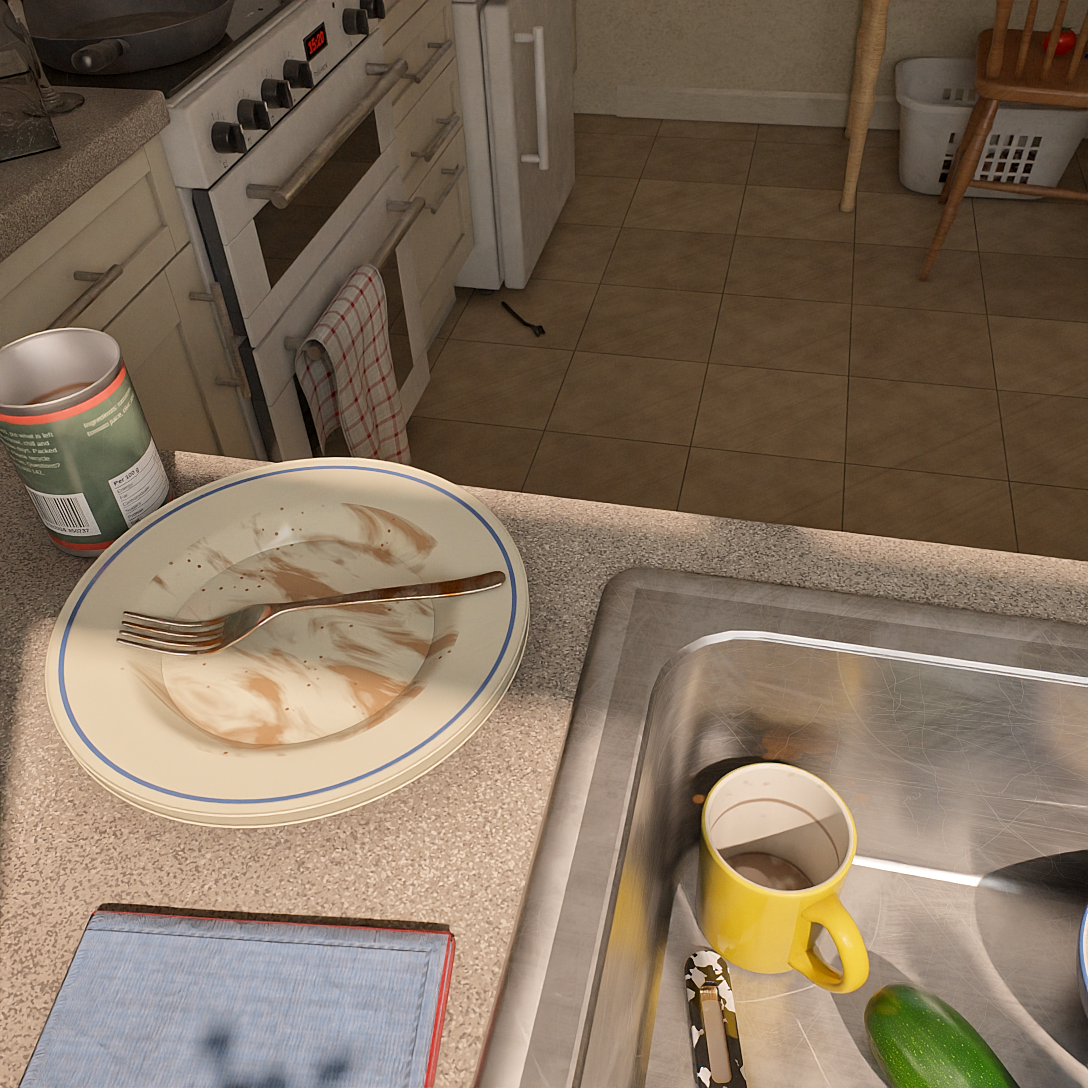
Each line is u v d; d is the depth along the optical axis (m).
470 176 2.339
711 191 2.940
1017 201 2.814
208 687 0.513
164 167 1.217
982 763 0.559
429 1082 0.382
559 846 0.453
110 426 0.563
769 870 0.621
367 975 0.410
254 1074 0.384
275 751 0.469
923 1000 0.520
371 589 0.557
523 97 2.276
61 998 0.409
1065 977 0.575
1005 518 1.916
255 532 0.582
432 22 2.020
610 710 0.507
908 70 2.901
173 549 0.566
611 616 0.550
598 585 0.572
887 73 3.101
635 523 0.608
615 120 3.338
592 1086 0.414
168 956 0.419
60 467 0.560
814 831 0.586
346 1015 0.399
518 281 2.496
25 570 0.602
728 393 2.237
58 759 0.504
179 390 1.322
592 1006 0.407
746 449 2.096
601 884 0.441
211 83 1.229
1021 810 0.575
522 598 0.521
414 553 0.567
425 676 0.498
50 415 0.538
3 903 0.450
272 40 1.339
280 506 0.589
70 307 1.030
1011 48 2.402
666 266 2.644
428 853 0.458
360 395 1.565
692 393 2.243
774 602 0.553
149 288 1.219
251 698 0.507
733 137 3.201
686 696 0.555
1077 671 0.512
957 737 0.551
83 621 0.526
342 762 0.458
